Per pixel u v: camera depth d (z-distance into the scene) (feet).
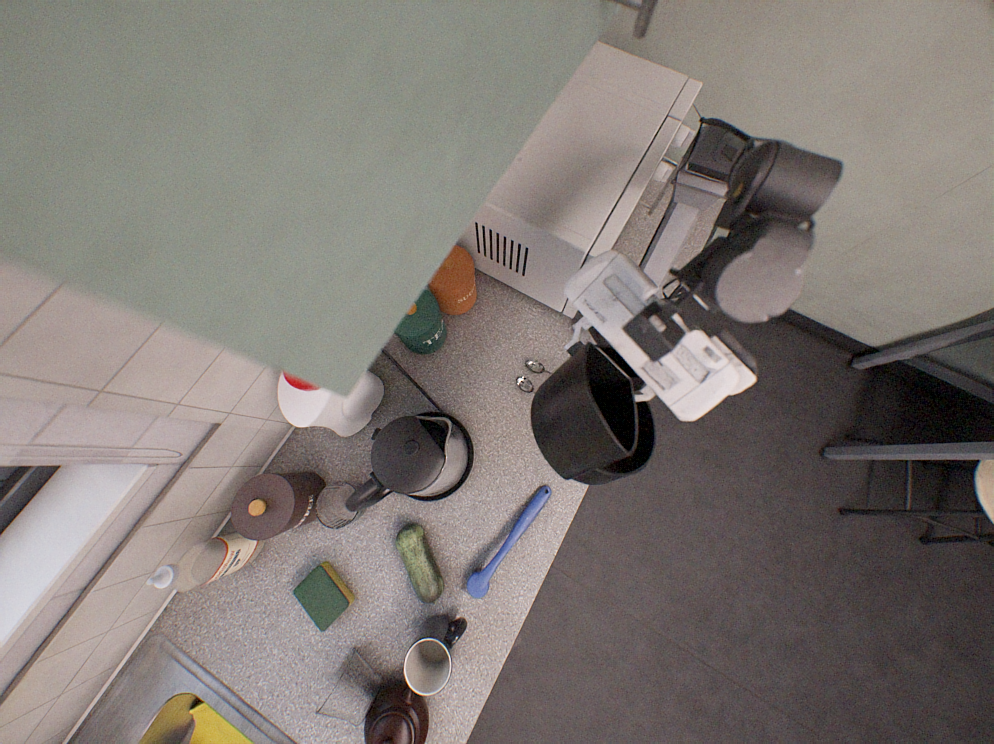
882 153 3.461
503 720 4.478
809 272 4.964
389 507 2.415
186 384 1.616
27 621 1.535
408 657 1.955
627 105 2.246
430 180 0.663
